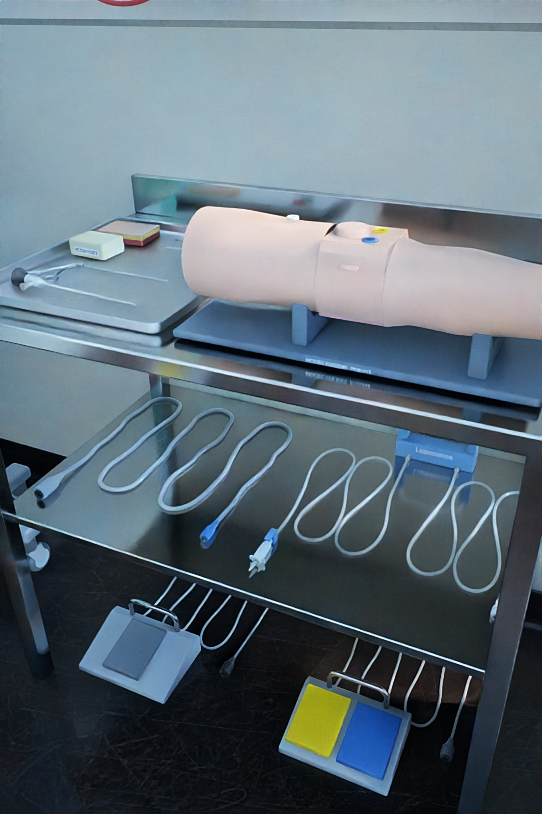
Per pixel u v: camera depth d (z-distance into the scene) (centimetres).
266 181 146.0
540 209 126.7
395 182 135.1
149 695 153.4
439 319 89.2
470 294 86.0
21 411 212.5
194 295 112.4
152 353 100.3
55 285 118.6
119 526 133.9
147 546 129.1
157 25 140.3
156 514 136.7
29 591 146.9
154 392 176.7
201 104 144.1
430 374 90.5
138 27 142.2
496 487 142.3
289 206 144.0
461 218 131.0
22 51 155.7
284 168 143.1
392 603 116.6
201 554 127.1
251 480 144.1
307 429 161.4
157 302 115.3
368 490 142.1
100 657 160.5
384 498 139.8
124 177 159.7
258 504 138.8
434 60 122.7
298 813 132.3
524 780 137.0
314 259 92.3
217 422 164.5
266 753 142.6
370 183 137.2
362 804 133.6
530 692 153.7
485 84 121.2
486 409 86.2
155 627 162.1
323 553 126.9
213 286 99.9
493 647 99.1
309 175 141.6
